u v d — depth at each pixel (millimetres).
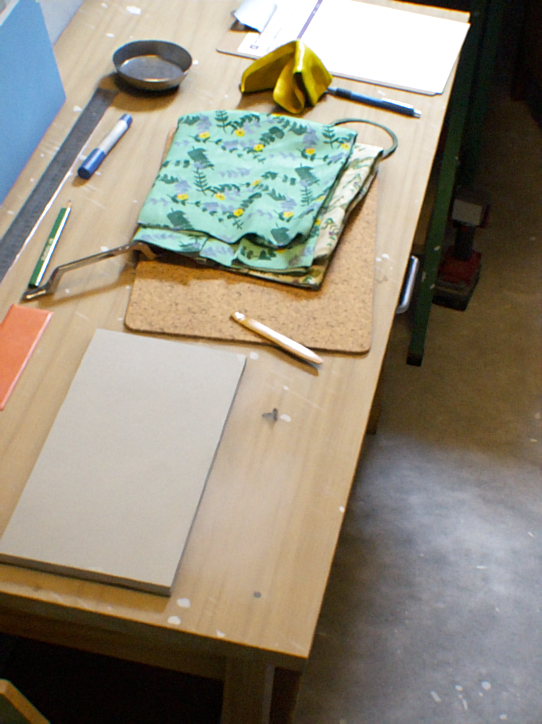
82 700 1979
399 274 1837
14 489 1530
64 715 1960
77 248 1834
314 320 1753
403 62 2210
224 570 1468
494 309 3099
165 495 1520
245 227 1829
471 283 3087
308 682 2371
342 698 2352
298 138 1975
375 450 2769
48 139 2007
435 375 2935
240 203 1883
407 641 2444
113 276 1798
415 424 2827
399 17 2310
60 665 2019
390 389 2896
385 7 2332
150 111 2074
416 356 2939
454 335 3029
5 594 1433
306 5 2320
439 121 2102
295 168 1938
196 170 1919
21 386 1645
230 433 1611
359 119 2089
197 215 1846
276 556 1486
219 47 2209
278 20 2279
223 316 1748
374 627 2461
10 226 1857
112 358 1670
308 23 2278
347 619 2470
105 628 1432
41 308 1746
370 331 1744
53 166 1959
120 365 1662
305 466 1581
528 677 2406
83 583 1445
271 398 1656
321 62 2106
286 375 1686
